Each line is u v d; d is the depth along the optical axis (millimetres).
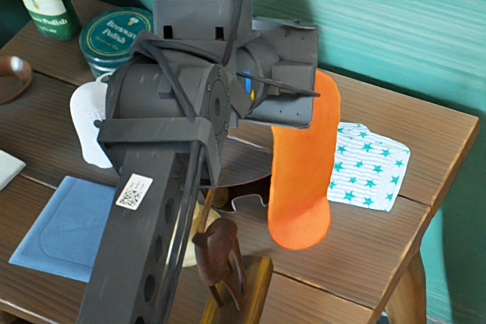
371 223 1116
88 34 1264
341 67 1286
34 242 1104
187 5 702
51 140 1210
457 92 1225
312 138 999
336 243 1100
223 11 701
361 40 1227
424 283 1446
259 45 801
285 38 815
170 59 689
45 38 1329
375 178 1138
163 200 613
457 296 1622
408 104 1233
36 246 1101
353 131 1186
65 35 1315
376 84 1282
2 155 1188
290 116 829
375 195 1126
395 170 1148
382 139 1179
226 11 701
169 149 632
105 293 577
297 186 1055
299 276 1073
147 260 590
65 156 1193
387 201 1120
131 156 630
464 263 1532
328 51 1272
